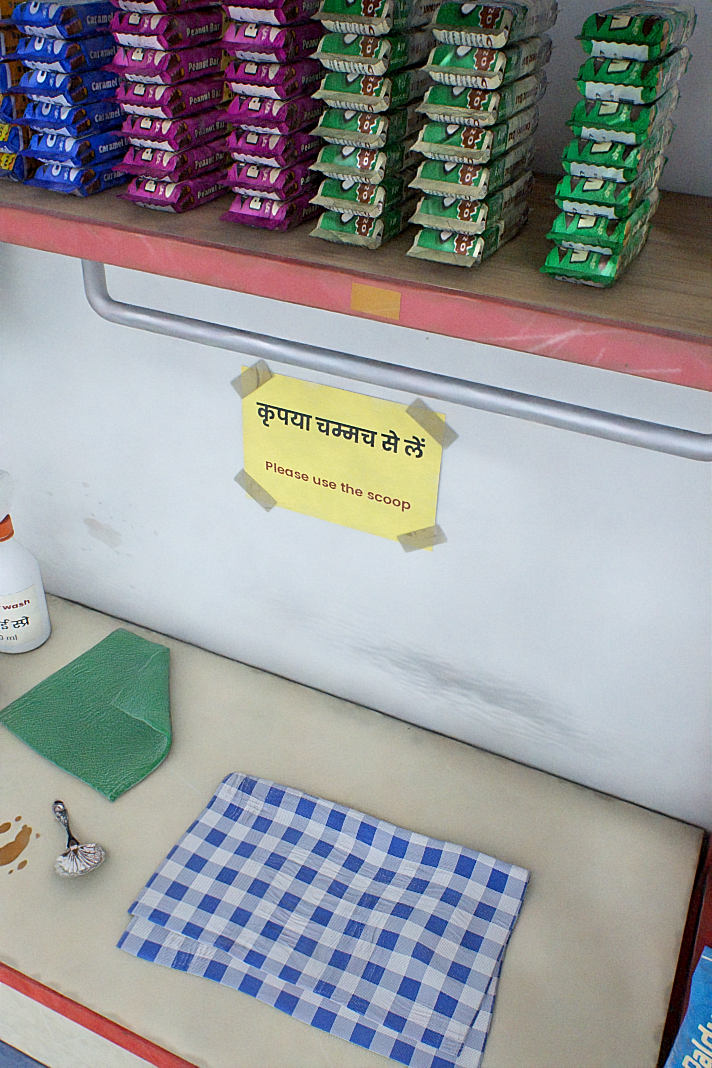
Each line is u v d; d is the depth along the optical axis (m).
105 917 0.850
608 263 0.489
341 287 0.511
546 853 0.923
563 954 0.836
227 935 0.835
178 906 0.856
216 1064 0.748
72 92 0.565
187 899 0.864
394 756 1.019
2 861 0.893
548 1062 0.759
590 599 0.877
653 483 0.791
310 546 0.993
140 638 1.151
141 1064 0.827
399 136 0.519
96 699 1.067
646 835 0.945
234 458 0.977
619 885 0.896
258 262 0.525
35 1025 0.889
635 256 0.538
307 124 0.541
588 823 0.955
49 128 0.567
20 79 0.573
